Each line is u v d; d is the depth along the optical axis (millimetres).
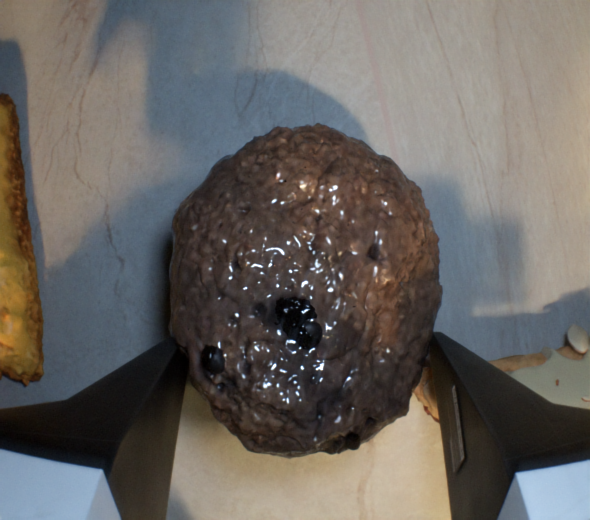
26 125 171
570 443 76
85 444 78
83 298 168
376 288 109
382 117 168
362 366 108
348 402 106
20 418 82
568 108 167
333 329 104
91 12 171
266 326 102
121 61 170
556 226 166
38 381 168
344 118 168
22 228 164
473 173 167
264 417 103
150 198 169
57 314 169
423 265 118
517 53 168
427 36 168
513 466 73
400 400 115
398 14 169
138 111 170
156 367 109
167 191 169
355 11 169
